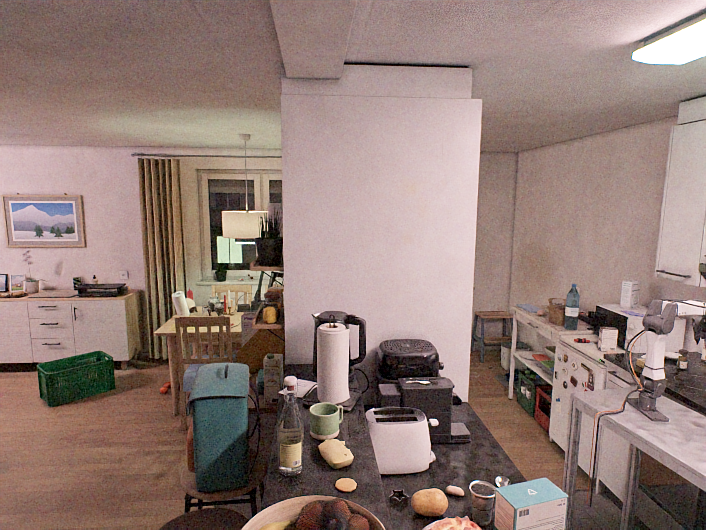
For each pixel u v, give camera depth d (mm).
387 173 1866
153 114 2954
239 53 1700
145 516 2601
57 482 2907
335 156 1839
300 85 1790
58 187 4828
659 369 1869
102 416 3787
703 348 2583
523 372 4060
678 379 2323
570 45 1593
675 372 2417
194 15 1348
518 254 5169
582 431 2921
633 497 2220
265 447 2020
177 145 4693
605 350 2891
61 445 3341
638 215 3252
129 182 4877
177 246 4780
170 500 2740
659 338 1836
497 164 5163
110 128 3562
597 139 3716
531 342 4873
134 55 1730
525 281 5002
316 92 1799
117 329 4662
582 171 3926
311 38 1336
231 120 3166
